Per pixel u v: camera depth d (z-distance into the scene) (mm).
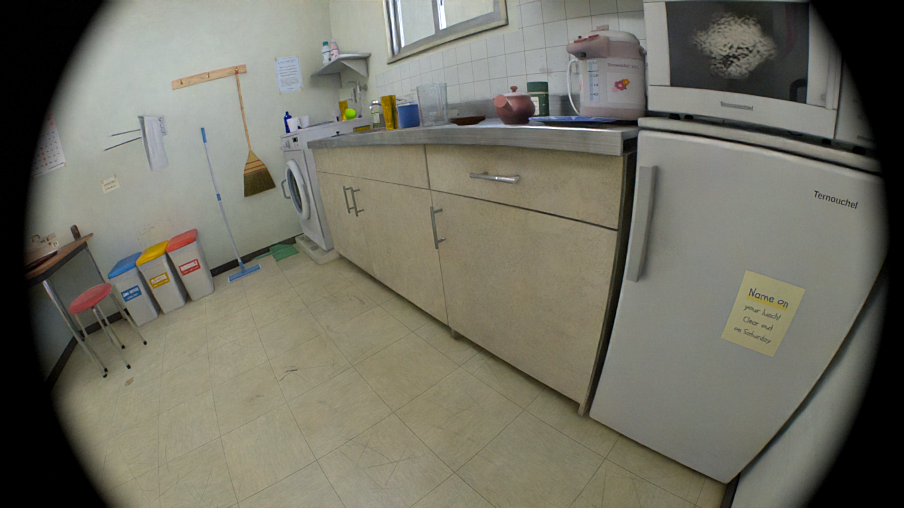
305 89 2158
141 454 649
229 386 1033
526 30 1025
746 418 426
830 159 234
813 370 305
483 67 1251
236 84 1773
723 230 406
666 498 539
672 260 497
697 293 474
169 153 1577
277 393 1017
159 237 1660
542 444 785
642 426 656
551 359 843
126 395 888
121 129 1265
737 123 637
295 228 2446
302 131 1718
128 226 1465
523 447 786
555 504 610
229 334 1361
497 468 735
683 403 548
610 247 595
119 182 1350
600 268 630
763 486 335
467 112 1412
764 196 333
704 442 518
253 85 1865
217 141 1813
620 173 524
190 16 1330
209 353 1218
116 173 1318
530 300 827
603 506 574
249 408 938
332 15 2022
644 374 616
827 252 266
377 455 795
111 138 1227
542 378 902
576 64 929
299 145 1739
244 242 2163
